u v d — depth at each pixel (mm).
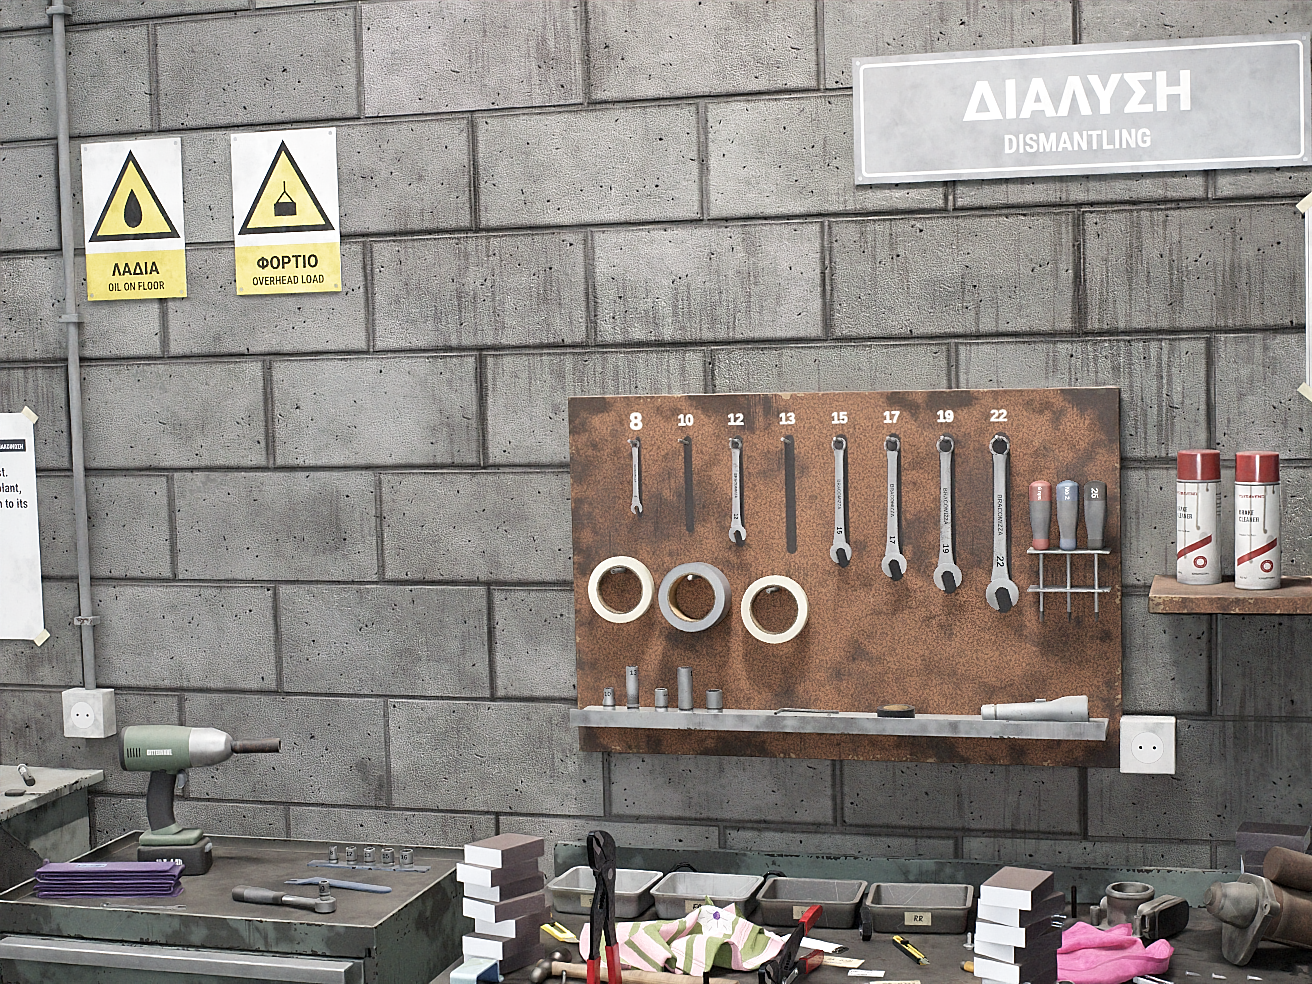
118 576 3621
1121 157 3069
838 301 3215
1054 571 3138
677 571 3253
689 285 3280
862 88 3170
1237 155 3021
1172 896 3001
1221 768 3110
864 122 3173
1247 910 2806
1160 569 3110
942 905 3135
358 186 3427
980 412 3149
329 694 3527
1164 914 2951
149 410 3575
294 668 3539
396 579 3469
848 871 3267
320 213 3445
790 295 3235
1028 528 3143
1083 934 2939
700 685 3314
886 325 3197
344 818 3537
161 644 3608
